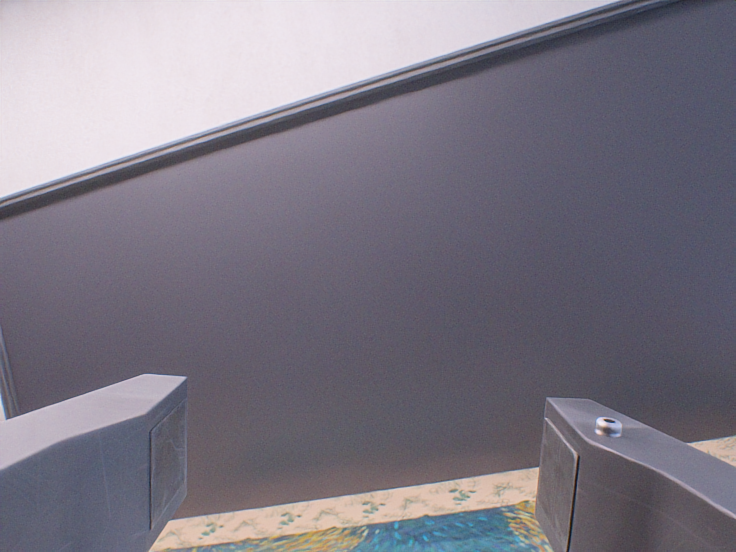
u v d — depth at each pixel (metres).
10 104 1.094
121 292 1.001
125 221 0.995
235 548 0.810
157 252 0.982
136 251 0.992
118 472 0.082
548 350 0.844
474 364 0.869
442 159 0.870
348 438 0.917
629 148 0.810
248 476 0.958
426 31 0.925
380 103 0.888
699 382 0.800
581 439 0.087
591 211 0.825
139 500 0.086
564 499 0.091
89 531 0.079
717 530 0.066
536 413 0.851
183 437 0.104
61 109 1.070
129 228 0.993
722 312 0.790
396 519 0.786
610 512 0.081
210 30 1.003
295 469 0.939
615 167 0.815
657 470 0.075
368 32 0.945
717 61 0.781
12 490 0.067
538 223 0.842
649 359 0.814
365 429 0.911
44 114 1.078
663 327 0.808
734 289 0.786
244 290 0.949
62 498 0.075
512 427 0.860
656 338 0.811
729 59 0.777
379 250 0.896
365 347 0.906
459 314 0.872
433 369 0.883
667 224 0.802
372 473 0.910
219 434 0.968
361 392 0.910
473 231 0.863
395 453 0.901
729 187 0.783
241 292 0.950
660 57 0.797
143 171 0.983
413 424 0.893
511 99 0.844
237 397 0.958
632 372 0.819
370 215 0.897
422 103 0.873
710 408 0.798
